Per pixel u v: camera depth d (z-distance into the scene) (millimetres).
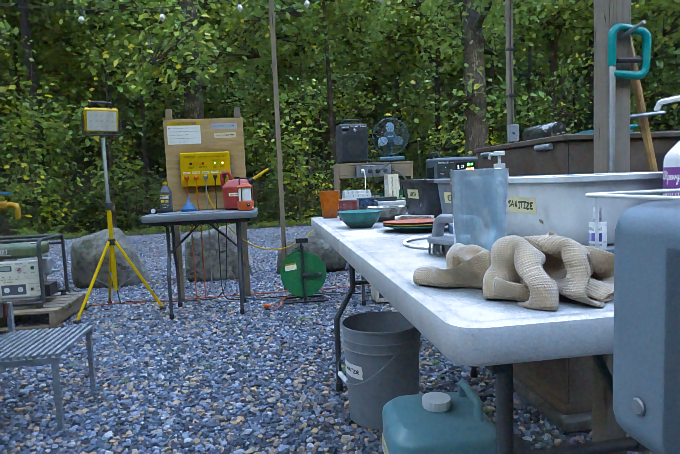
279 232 9457
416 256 1064
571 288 622
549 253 661
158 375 2513
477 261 703
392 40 21543
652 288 315
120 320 3589
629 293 336
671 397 304
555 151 1778
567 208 1080
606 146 1488
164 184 3808
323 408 2087
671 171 996
